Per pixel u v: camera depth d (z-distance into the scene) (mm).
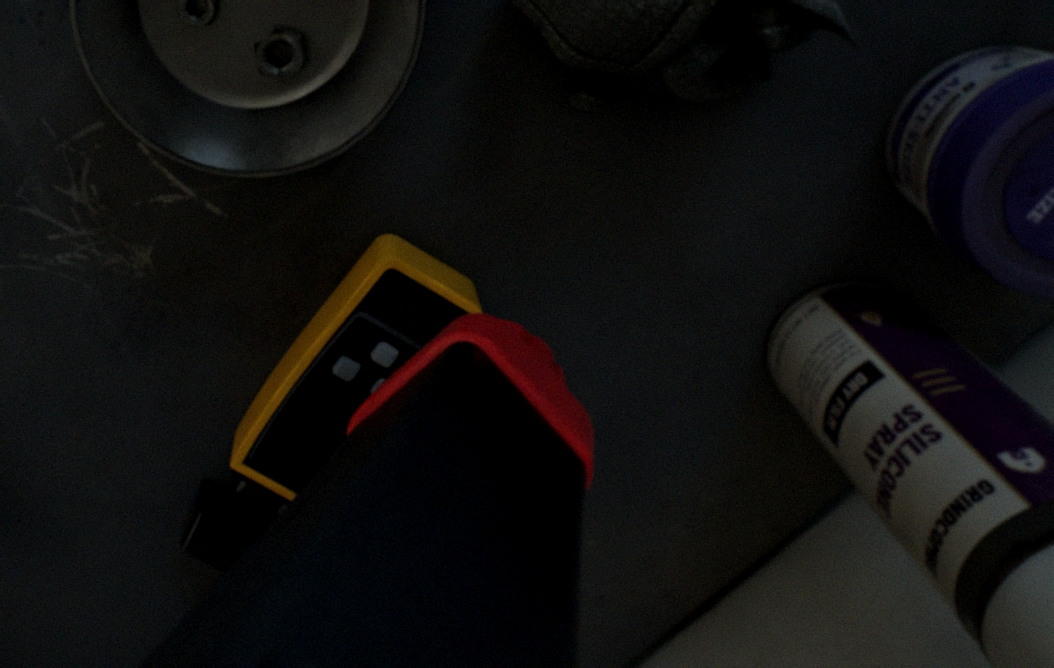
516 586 63
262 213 418
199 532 448
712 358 423
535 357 114
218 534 447
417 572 54
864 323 375
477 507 68
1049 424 311
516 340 113
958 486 299
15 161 420
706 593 465
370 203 412
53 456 471
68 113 411
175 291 435
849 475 355
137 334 444
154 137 370
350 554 50
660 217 403
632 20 318
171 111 379
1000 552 277
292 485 434
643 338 422
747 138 389
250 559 66
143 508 477
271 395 421
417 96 395
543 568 69
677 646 483
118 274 434
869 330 370
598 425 439
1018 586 267
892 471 324
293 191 414
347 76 375
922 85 371
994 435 305
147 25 381
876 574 417
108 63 367
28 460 473
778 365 406
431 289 394
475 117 396
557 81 388
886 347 359
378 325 402
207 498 464
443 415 78
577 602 70
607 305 419
